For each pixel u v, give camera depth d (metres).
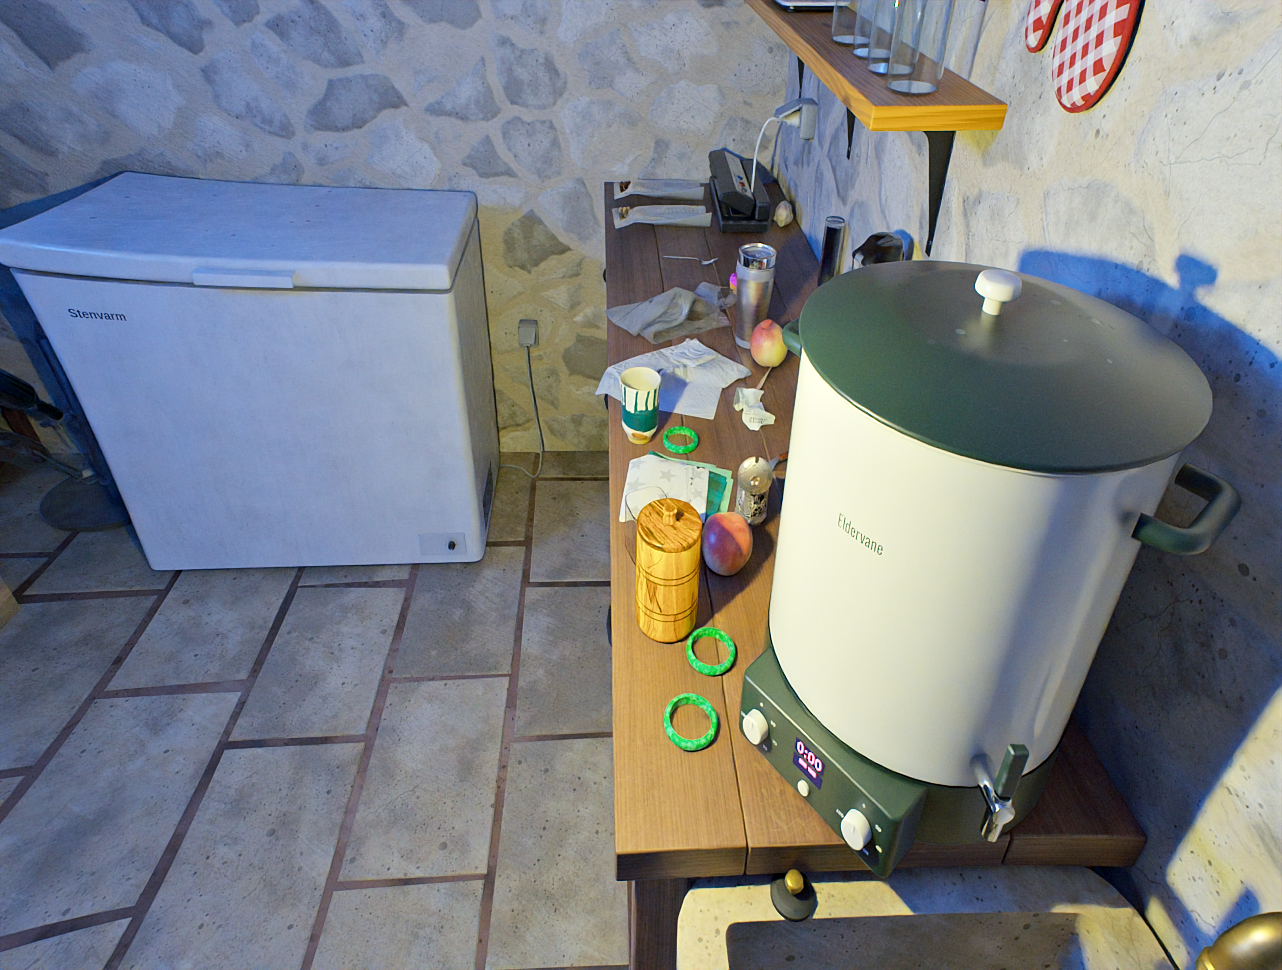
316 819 1.835
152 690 2.110
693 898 0.845
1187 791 0.806
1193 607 0.788
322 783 1.904
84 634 2.248
